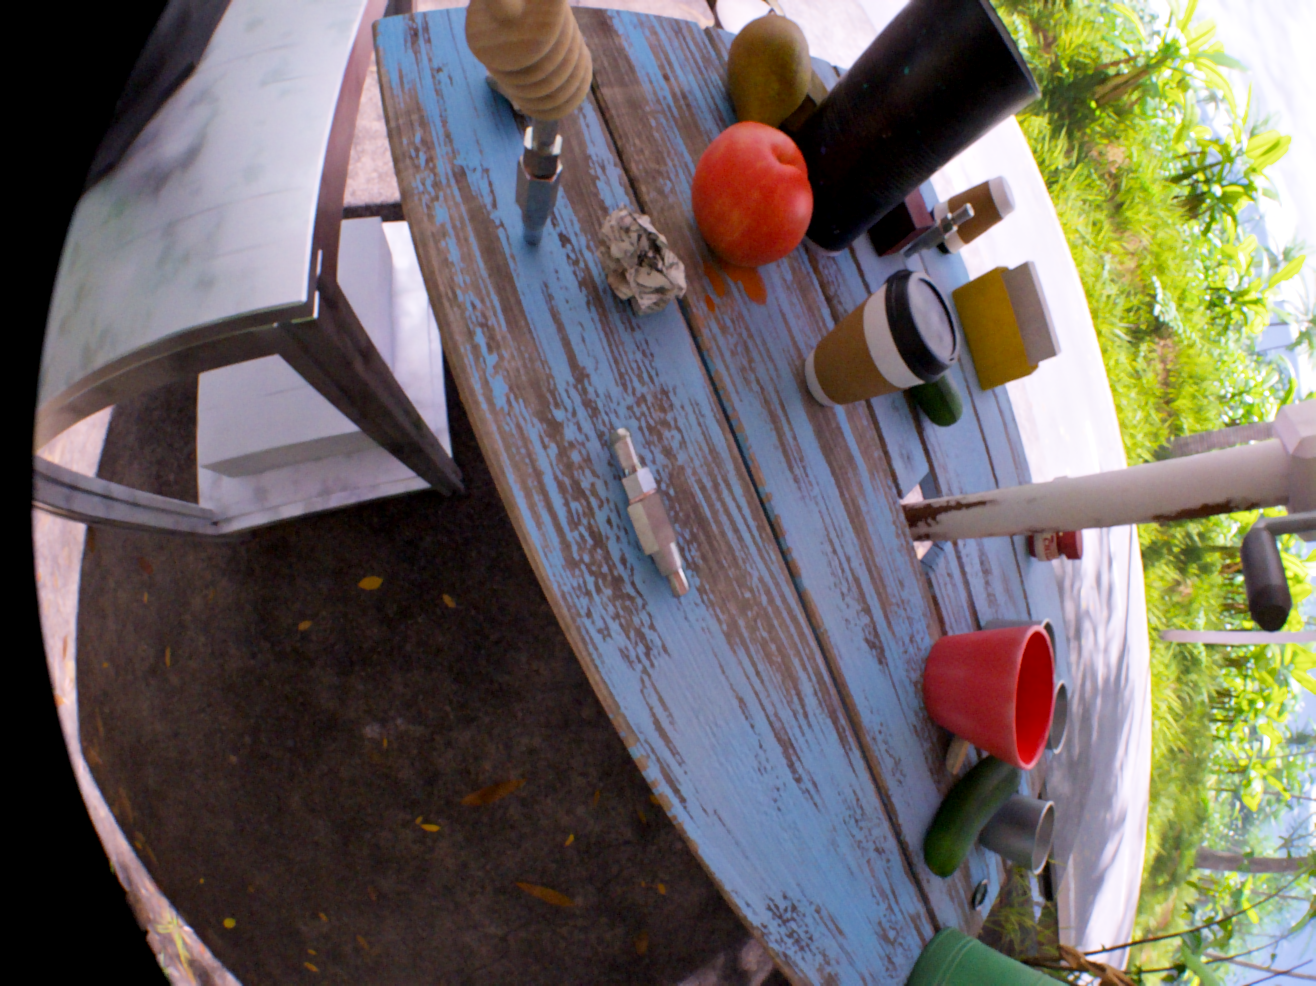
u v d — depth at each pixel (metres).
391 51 0.149
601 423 0.211
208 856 0.272
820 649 0.288
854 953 0.262
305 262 0.134
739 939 0.906
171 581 0.346
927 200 0.488
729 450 0.256
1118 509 0.225
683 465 0.236
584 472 0.203
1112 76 4.352
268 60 0.102
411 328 0.577
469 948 0.562
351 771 0.522
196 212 0.089
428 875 0.559
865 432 0.336
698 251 0.261
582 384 0.207
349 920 0.438
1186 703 6.793
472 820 0.634
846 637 0.294
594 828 0.766
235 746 0.386
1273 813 28.912
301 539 0.532
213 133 0.087
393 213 0.667
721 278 0.270
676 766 0.209
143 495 0.200
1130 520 0.222
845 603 0.298
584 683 0.809
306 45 0.118
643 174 0.244
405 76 0.156
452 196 0.174
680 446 0.236
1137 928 6.979
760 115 0.274
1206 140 4.855
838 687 0.289
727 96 0.299
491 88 0.188
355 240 0.453
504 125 0.192
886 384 0.246
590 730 0.800
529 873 0.672
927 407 0.370
